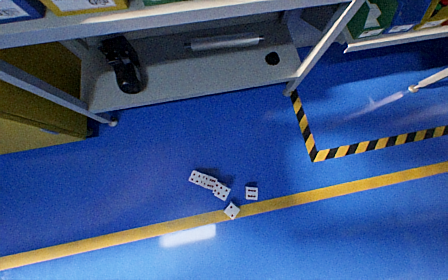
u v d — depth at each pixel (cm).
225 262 62.0
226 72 63.9
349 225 66.1
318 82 82.0
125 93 60.8
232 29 69.1
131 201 66.6
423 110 79.4
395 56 86.9
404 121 77.8
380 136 75.7
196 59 65.1
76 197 66.6
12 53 46.2
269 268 61.9
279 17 69.7
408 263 63.2
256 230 65.0
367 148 74.0
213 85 62.4
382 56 86.7
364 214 67.3
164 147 72.3
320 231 65.3
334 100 79.7
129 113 75.9
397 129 76.7
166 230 64.2
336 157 72.7
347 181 70.4
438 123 77.9
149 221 64.9
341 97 80.2
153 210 66.0
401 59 86.5
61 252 61.6
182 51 65.9
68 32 31.2
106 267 60.8
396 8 46.2
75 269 60.5
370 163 72.5
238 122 75.9
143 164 70.3
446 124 77.9
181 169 70.2
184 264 61.6
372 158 73.1
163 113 76.3
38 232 63.2
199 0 32.1
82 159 70.3
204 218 65.5
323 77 82.8
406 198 69.2
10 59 45.4
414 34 52.7
